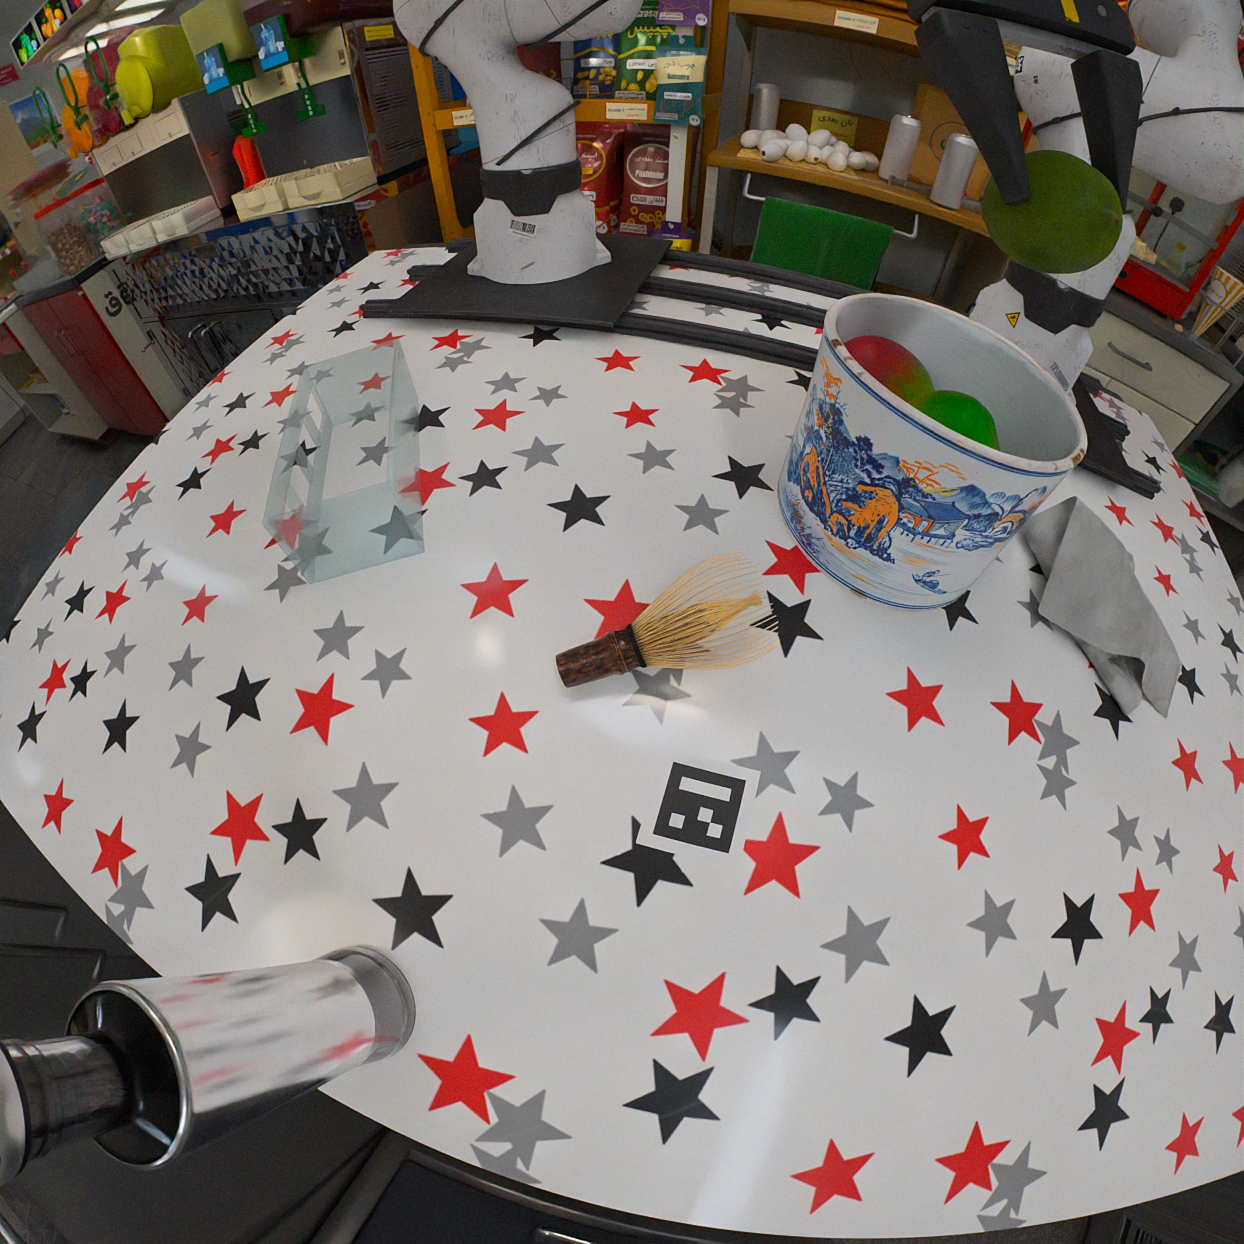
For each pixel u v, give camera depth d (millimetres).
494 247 509
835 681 304
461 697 298
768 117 872
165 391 1429
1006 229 157
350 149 784
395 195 872
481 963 220
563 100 372
